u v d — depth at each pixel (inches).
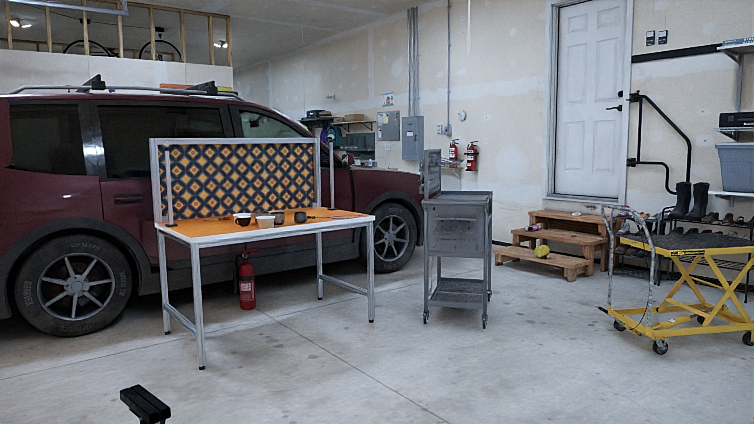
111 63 253.54
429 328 135.36
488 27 239.45
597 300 157.01
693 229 167.95
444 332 132.30
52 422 89.98
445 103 266.35
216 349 122.87
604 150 202.82
